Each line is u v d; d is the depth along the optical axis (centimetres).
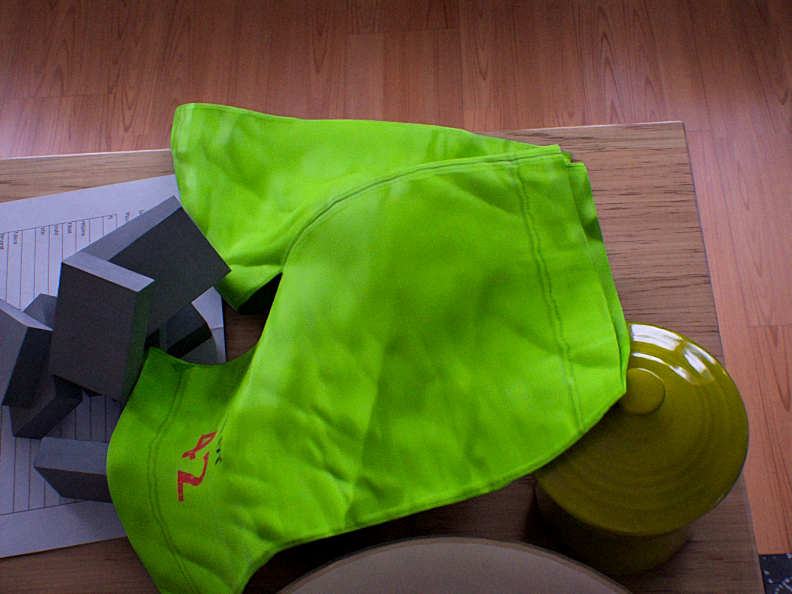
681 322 58.2
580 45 188.9
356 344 48.7
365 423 46.9
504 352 47.9
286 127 66.7
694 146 176.7
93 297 52.2
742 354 158.0
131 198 64.8
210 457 48.9
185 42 196.0
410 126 65.9
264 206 63.0
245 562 45.3
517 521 53.5
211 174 63.7
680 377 45.7
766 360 157.2
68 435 57.4
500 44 190.4
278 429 46.7
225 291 58.2
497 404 46.8
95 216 64.3
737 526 52.6
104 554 54.2
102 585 53.4
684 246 60.5
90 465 52.1
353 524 44.6
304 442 46.5
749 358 157.6
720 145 176.4
